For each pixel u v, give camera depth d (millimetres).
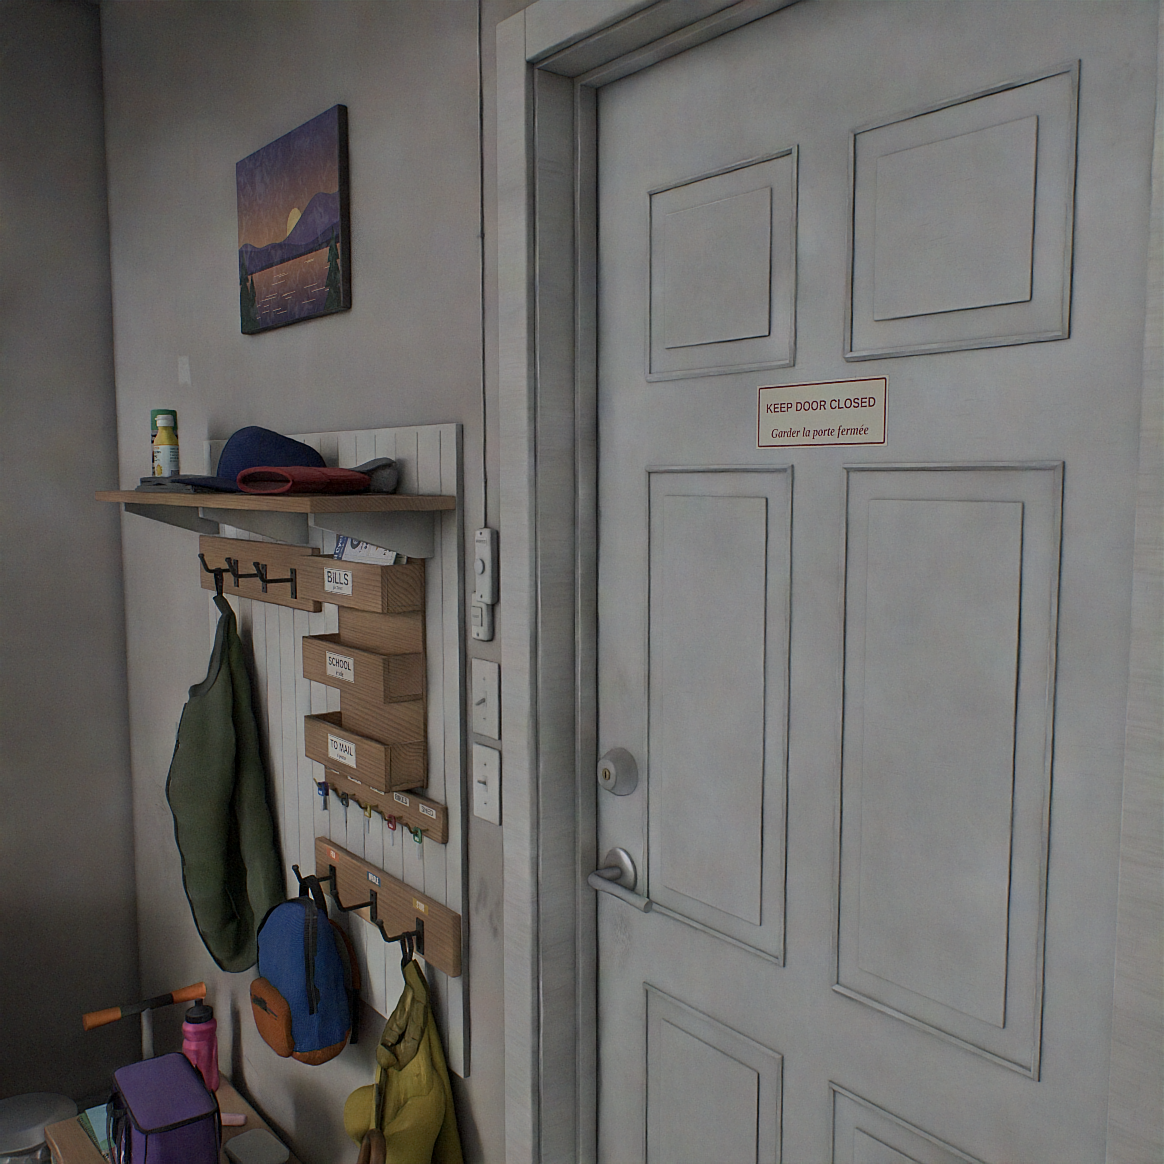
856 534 1253
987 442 1119
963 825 1163
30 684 3009
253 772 2310
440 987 1836
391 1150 1737
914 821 1210
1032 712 1099
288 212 2096
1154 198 871
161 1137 1985
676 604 1486
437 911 1792
